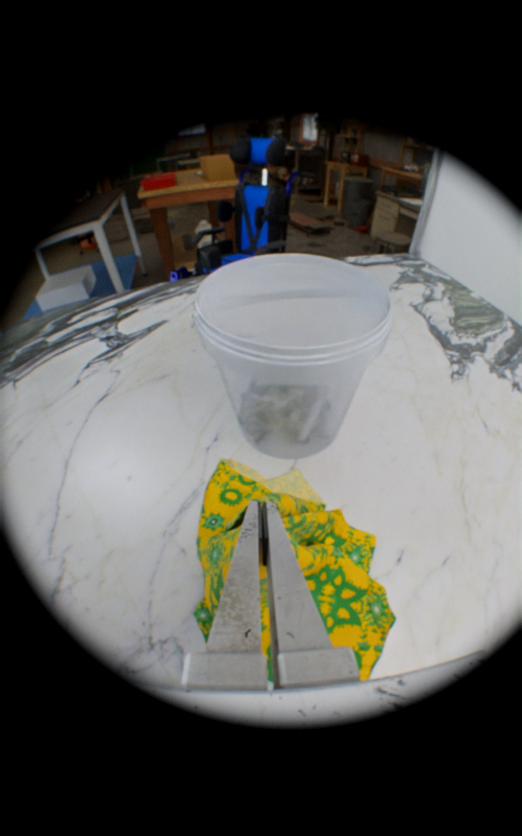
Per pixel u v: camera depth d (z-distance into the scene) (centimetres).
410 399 44.6
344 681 6.7
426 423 41.5
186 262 231.4
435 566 28.6
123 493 33.1
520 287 59.3
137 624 24.3
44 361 49.3
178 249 253.6
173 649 23.2
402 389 46.1
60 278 187.1
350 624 24.9
